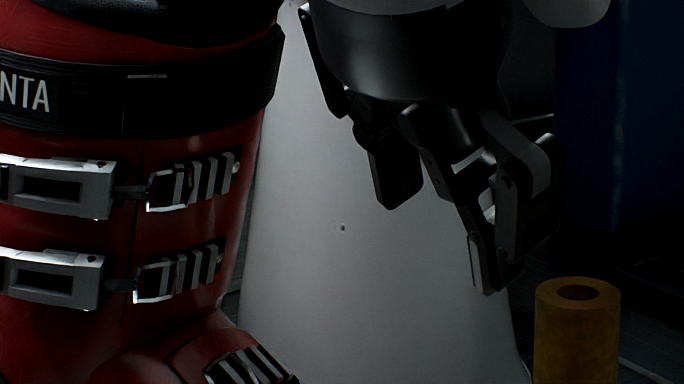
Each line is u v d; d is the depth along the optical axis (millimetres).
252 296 947
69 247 716
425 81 541
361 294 899
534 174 550
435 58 533
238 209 743
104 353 742
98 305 714
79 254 708
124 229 706
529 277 1159
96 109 672
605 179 1181
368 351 905
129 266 713
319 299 906
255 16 681
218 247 735
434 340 911
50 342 746
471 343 926
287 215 912
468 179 594
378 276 897
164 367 738
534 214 572
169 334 749
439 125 576
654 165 1190
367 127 623
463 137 565
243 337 768
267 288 931
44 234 719
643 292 1089
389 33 524
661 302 1075
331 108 655
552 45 1320
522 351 1050
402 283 899
